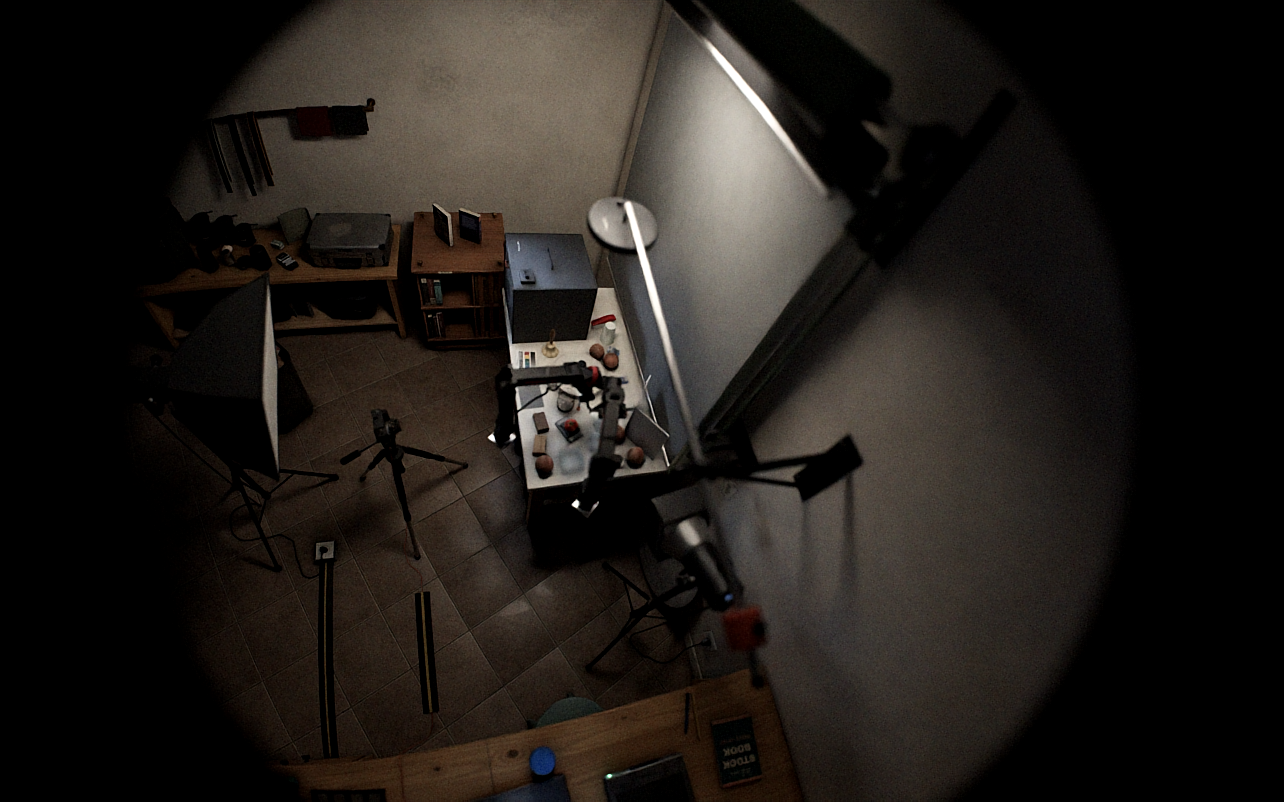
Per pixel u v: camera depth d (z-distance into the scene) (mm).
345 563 2102
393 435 1741
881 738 1077
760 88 1003
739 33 906
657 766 1324
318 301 2669
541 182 2622
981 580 829
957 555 882
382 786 1160
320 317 2614
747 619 833
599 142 2490
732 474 1046
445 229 2297
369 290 2600
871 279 1050
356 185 2330
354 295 2550
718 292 1452
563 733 1363
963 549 868
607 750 1364
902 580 1021
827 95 704
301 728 1687
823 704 1302
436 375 2768
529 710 1969
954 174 810
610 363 2175
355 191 2357
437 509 2352
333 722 1737
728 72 1101
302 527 2131
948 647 899
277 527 2097
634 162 2057
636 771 1304
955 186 817
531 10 1836
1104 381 603
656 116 1780
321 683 1804
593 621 2245
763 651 1614
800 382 1330
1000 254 753
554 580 2306
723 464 983
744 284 1310
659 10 1951
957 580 882
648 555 2388
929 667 945
